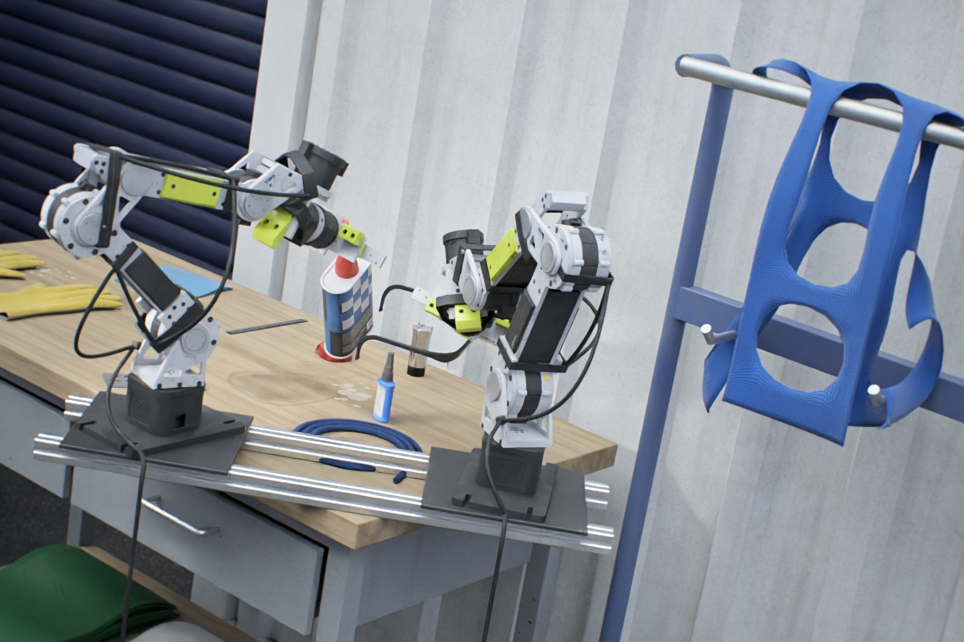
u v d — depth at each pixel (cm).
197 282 327.0
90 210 225.4
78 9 541.0
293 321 316.8
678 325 263.1
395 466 254.7
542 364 240.3
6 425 287.2
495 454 242.1
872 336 235.0
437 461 252.7
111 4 531.3
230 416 256.1
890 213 223.5
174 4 513.6
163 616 336.4
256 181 238.5
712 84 253.6
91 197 225.7
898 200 223.0
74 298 303.8
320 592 252.3
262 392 279.0
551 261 228.6
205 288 325.1
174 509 263.7
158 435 241.5
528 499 242.0
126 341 291.6
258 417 268.1
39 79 556.9
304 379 288.3
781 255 233.8
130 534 270.9
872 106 227.3
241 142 503.8
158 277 234.5
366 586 254.7
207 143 512.4
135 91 529.1
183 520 262.7
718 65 241.0
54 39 549.7
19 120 565.6
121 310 306.9
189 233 522.6
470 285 250.1
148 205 531.5
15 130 567.3
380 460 254.3
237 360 291.8
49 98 555.0
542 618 290.2
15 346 280.2
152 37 523.3
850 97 232.4
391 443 266.9
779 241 233.5
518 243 239.3
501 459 242.2
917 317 230.1
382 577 257.1
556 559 287.9
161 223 529.4
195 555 262.0
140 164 225.9
